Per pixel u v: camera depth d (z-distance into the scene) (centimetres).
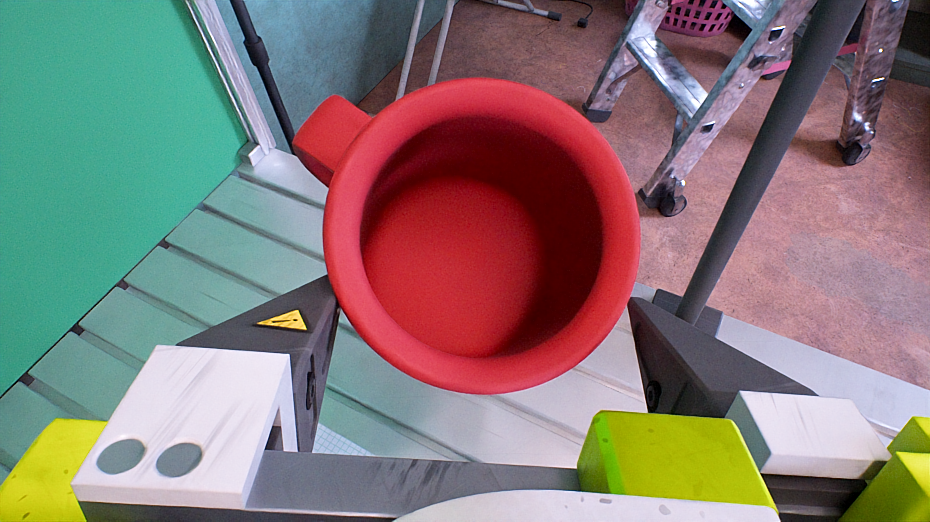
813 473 10.1
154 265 58.0
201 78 57.4
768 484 10.3
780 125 31.1
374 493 8.6
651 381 14.9
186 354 9.9
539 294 25.2
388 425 48.4
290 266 57.2
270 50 155.2
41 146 46.0
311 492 8.5
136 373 51.0
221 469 8.2
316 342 12.6
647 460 8.1
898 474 9.4
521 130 17.2
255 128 63.6
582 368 50.0
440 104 15.9
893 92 191.1
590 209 17.4
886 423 45.6
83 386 50.4
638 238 15.9
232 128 63.3
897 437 10.5
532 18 225.7
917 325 140.5
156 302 56.8
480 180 25.2
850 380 47.8
